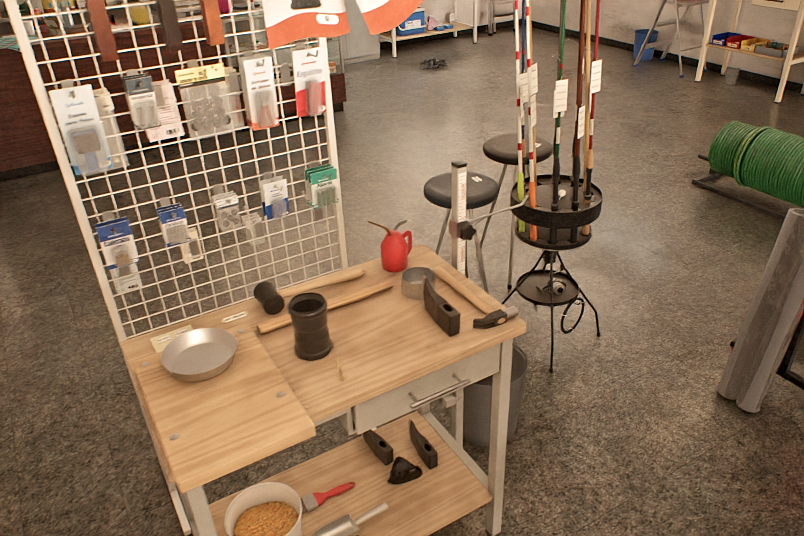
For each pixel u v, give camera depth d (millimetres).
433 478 2055
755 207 3967
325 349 1555
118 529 2170
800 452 2348
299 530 1794
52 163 4864
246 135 5400
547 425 2503
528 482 2276
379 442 2114
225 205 1813
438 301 1630
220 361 1510
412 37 7426
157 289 3427
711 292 3226
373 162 4808
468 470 2077
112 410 2658
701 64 6129
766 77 6072
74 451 2474
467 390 2291
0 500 2289
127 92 1591
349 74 6901
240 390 1427
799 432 2429
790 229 2258
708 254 3535
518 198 2598
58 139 1595
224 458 1263
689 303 3154
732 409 2541
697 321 3029
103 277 1804
